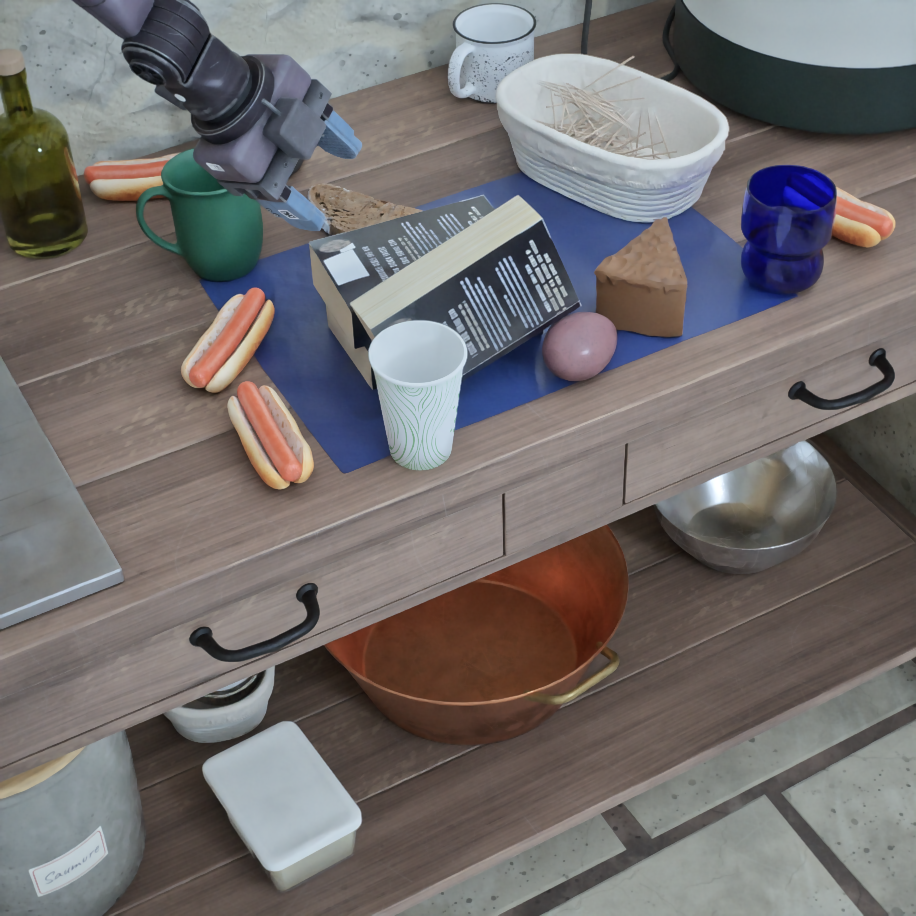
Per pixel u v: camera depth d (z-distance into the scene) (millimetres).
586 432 1466
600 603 2033
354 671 1875
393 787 1940
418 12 1874
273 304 1598
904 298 1582
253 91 1207
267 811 1838
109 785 1732
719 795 2212
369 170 1772
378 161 1780
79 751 1647
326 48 1842
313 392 1500
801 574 2170
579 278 1614
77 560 1332
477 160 1776
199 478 1422
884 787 2212
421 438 1388
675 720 2000
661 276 1501
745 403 1619
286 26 1800
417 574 1526
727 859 2140
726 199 1708
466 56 1832
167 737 2003
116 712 1436
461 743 1970
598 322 1474
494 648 2087
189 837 1897
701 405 1524
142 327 1579
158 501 1403
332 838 1813
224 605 1368
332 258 1489
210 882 1852
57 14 1663
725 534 2221
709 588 2156
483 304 1430
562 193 1717
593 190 1676
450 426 1398
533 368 1516
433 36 1903
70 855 1716
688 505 2232
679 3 1836
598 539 2046
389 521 1407
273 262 1649
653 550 2210
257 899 1834
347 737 1996
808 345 1551
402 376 1419
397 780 1947
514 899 2105
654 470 1610
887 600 2132
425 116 1845
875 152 1765
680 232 1666
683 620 2117
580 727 1997
